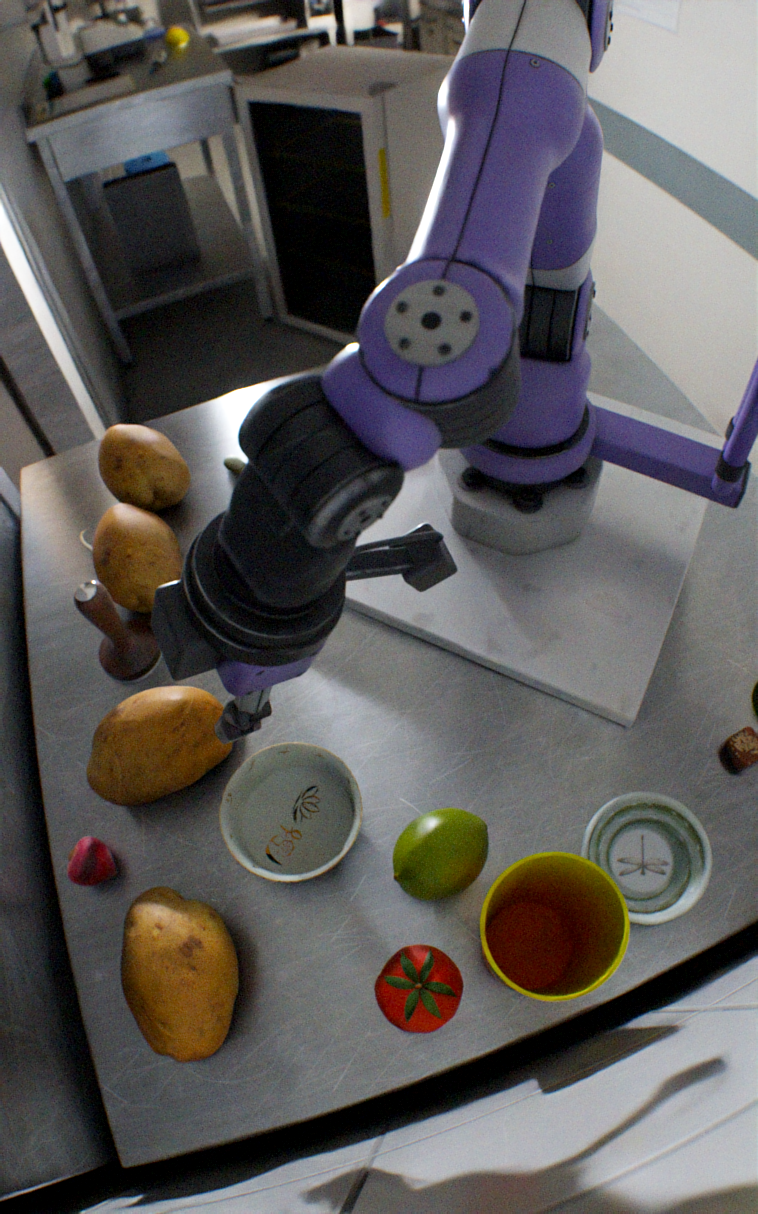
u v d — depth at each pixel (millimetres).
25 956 415
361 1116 480
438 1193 194
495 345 187
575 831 487
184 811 512
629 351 776
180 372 2223
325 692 562
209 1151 531
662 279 1310
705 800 491
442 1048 412
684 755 512
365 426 204
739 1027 246
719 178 1024
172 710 481
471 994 431
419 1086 555
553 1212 138
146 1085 402
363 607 587
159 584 567
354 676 568
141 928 400
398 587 591
